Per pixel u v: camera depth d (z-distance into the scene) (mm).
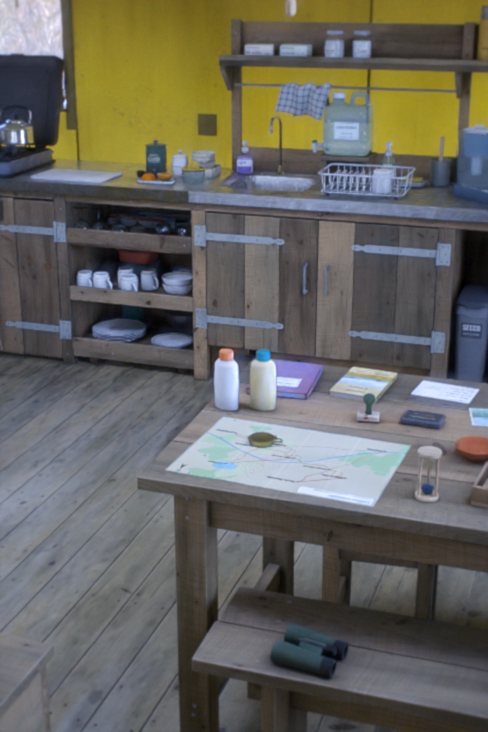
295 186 4954
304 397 2679
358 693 2081
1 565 3401
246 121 5162
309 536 2256
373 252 4486
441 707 2034
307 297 4653
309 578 3323
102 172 5032
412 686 2094
